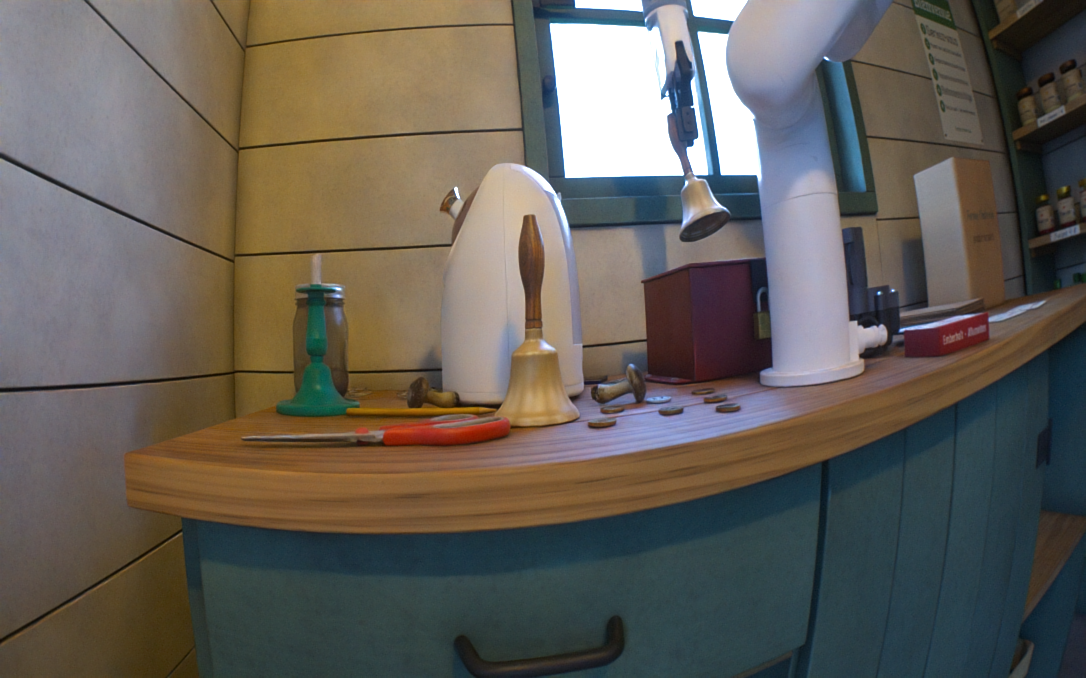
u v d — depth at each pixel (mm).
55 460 381
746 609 277
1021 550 233
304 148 911
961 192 572
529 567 295
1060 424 353
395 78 921
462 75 916
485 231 572
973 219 563
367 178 897
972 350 277
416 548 300
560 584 292
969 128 846
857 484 283
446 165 894
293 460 315
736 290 564
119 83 523
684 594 284
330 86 926
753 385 450
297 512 284
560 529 297
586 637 284
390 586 297
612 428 363
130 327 544
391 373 848
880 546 271
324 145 910
